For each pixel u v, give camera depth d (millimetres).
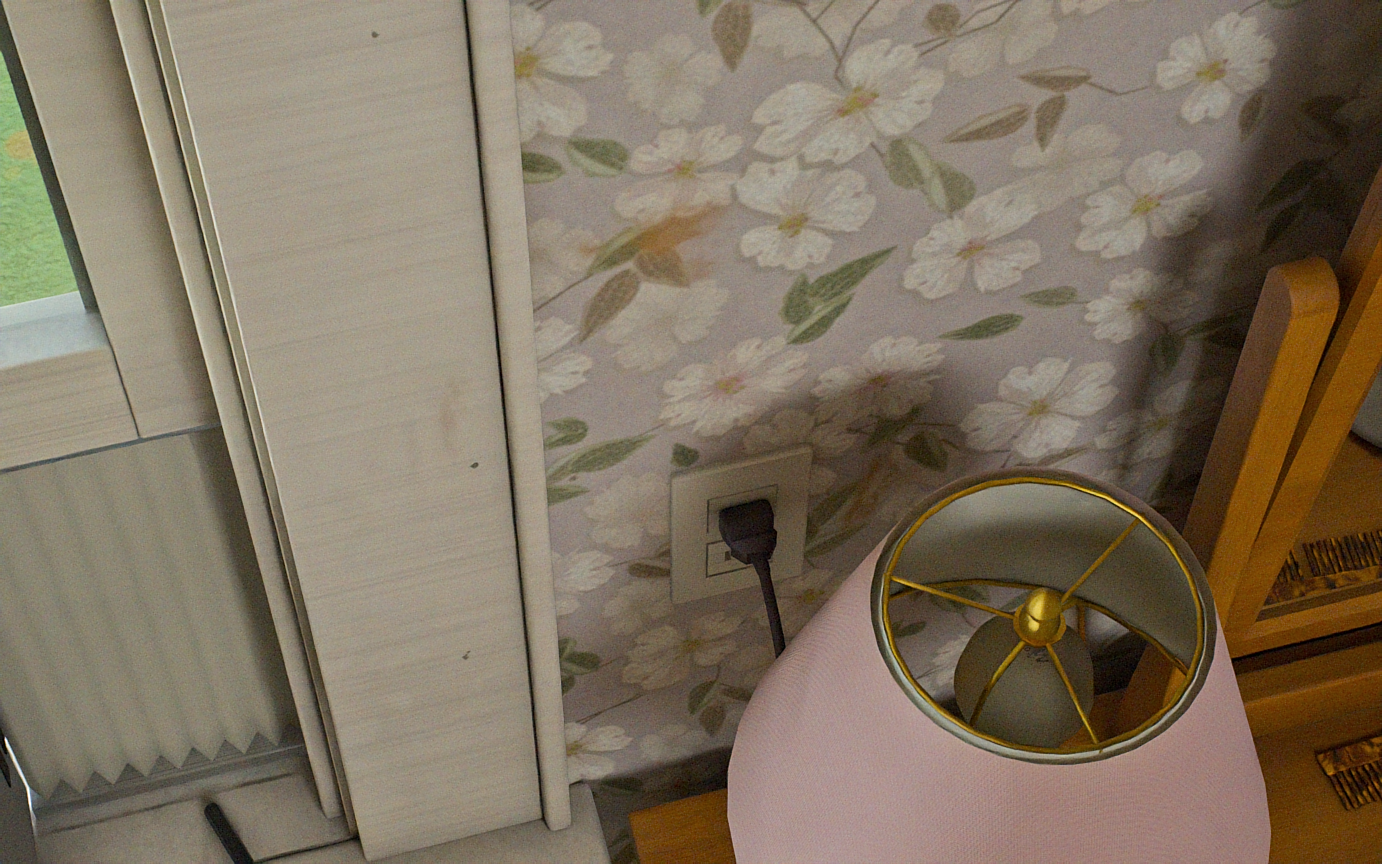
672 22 903
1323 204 1114
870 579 998
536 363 1004
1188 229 1101
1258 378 1054
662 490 1157
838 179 1004
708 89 938
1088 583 1157
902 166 1008
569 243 990
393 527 1087
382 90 864
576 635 1245
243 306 938
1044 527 1095
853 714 999
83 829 1356
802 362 1103
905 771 979
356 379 993
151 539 1191
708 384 1097
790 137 974
